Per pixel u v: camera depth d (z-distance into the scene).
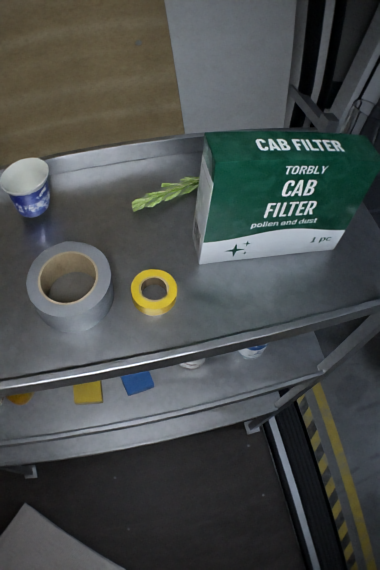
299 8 0.575
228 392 0.882
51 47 0.550
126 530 1.360
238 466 1.535
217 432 1.610
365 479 1.503
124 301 0.535
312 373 0.895
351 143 0.445
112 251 0.576
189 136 0.664
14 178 0.560
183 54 0.642
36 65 0.575
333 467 1.537
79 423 0.820
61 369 0.479
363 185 0.472
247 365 0.918
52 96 0.656
